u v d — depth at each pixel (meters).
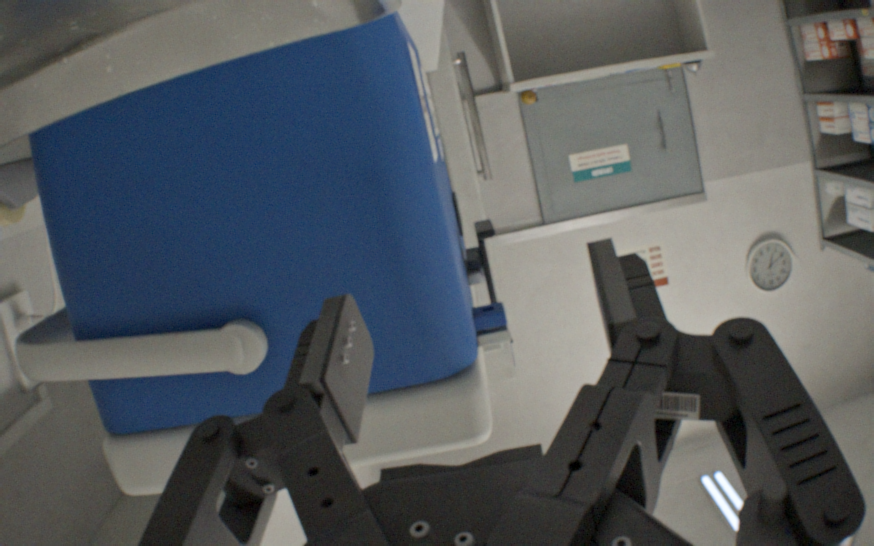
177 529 0.127
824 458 0.098
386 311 0.390
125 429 0.410
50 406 0.843
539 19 2.818
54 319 0.466
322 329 0.175
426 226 0.387
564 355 3.152
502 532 0.100
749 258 3.028
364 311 0.390
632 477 0.127
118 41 0.270
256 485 0.153
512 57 2.855
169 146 0.372
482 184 2.975
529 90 2.635
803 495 0.094
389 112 0.371
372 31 0.362
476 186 1.261
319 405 0.157
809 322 3.138
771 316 3.127
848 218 2.726
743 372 0.121
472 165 1.252
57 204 0.380
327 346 0.168
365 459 0.411
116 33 0.267
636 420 0.116
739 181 2.980
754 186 2.985
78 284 0.390
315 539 0.109
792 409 0.109
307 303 0.389
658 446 0.137
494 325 0.465
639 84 2.856
